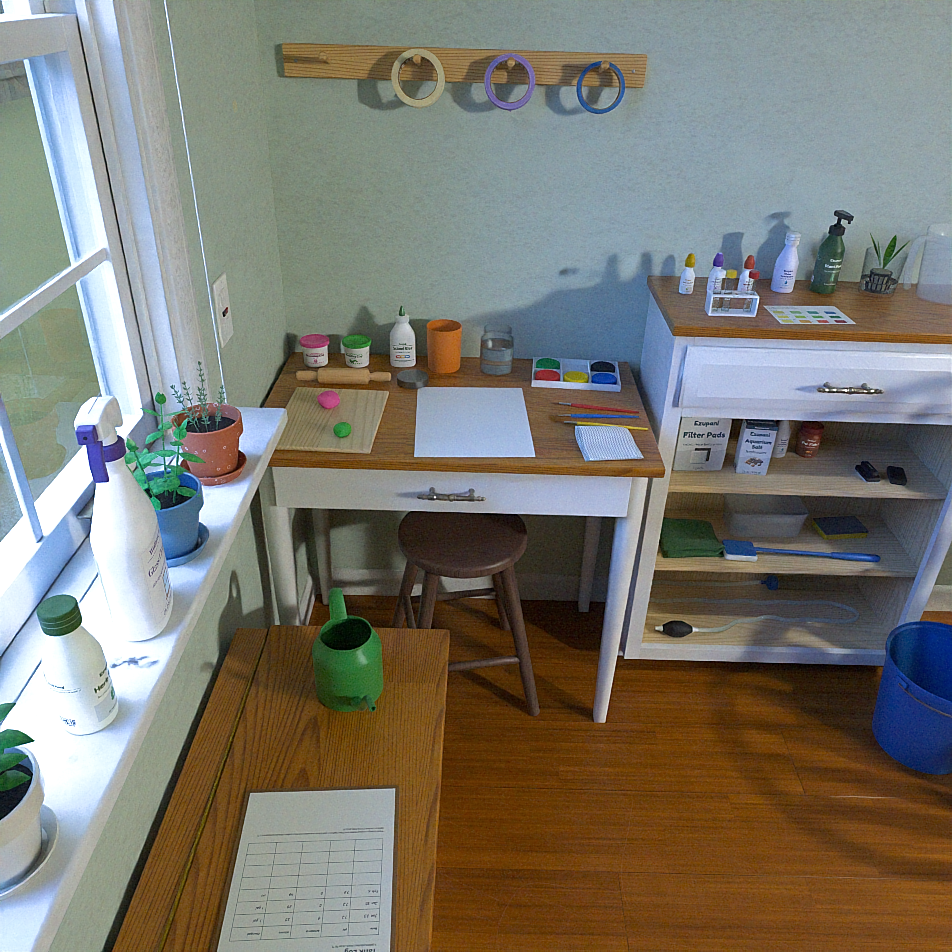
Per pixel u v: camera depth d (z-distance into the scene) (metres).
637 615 2.002
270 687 1.424
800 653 2.061
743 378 1.651
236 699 1.398
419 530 1.855
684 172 1.757
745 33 1.621
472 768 1.851
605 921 1.560
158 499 1.015
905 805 1.799
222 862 1.144
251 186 1.620
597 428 1.623
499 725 1.958
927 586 1.947
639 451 1.587
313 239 1.839
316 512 2.142
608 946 1.520
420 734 1.345
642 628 2.023
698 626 2.131
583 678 2.097
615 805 1.779
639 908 1.583
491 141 1.729
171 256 1.187
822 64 1.648
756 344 1.635
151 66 1.081
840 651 2.066
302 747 1.316
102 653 0.778
